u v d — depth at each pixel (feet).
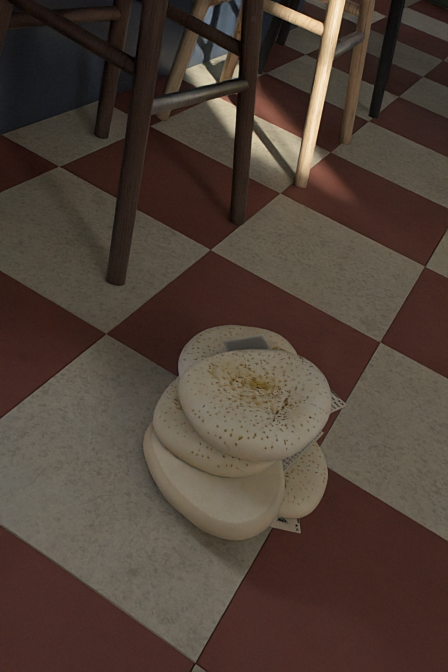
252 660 2.281
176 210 4.335
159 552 2.482
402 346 3.875
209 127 5.437
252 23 3.832
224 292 3.805
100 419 2.873
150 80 3.271
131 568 2.407
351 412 3.335
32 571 2.306
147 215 4.194
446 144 6.606
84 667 2.124
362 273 4.369
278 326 3.702
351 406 3.369
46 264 3.561
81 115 4.973
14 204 3.893
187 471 2.613
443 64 8.824
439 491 3.096
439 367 3.817
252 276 4.002
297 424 2.551
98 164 4.504
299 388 2.699
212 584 2.444
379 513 2.902
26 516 2.450
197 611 2.354
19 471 2.581
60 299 3.382
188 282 3.784
